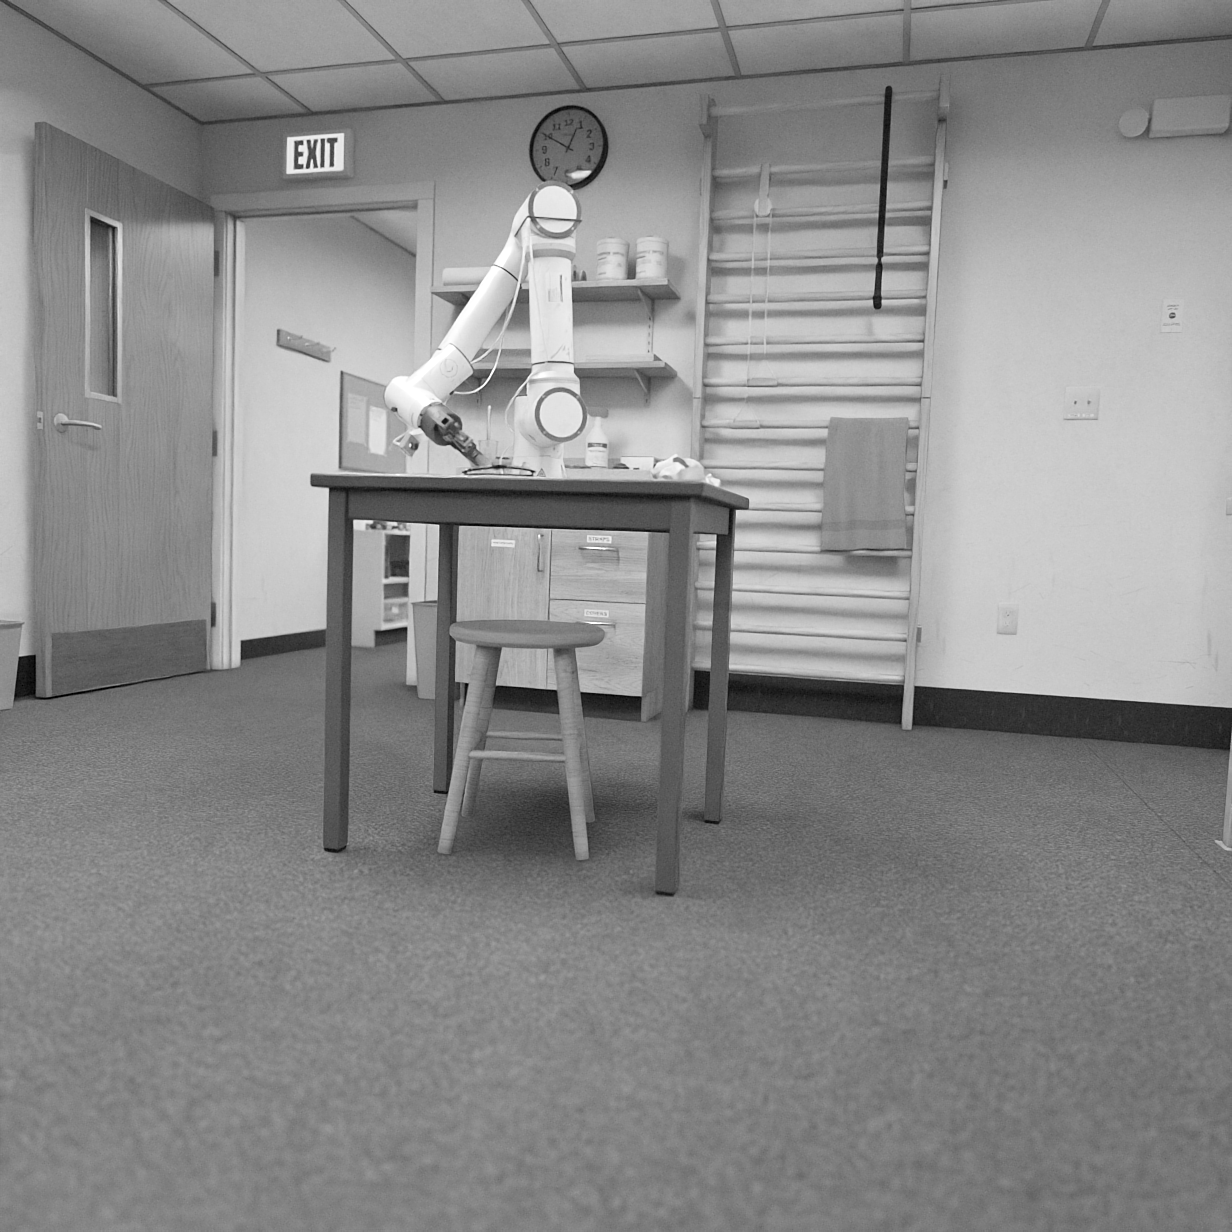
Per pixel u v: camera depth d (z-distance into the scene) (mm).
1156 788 2881
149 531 4083
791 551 3779
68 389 3644
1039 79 3553
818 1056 1288
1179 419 3501
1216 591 3502
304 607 5453
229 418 4533
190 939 1579
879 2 3263
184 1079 1178
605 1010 1393
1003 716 3707
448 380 2132
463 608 3739
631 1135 1101
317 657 5151
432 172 4177
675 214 3921
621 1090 1191
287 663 4877
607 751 3112
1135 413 3536
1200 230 3449
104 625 3876
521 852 2080
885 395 3755
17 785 2454
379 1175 1016
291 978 1455
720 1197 1001
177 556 4252
